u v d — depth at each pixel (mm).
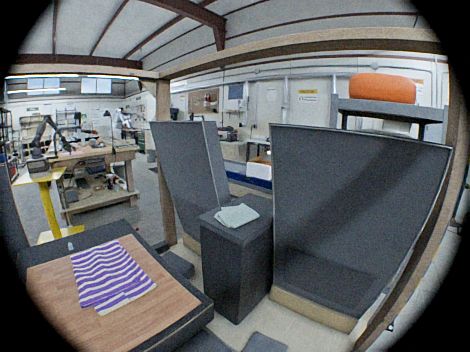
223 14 3859
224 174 853
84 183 2655
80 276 481
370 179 395
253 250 658
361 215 443
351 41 410
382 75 712
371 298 501
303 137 476
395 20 1791
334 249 545
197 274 1065
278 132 520
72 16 2743
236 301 675
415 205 329
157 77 1021
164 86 1074
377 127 2404
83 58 4975
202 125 710
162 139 972
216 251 694
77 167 1812
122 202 2662
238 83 3979
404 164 325
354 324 573
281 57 3236
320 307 686
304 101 3127
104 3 2680
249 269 667
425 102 1825
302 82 3081
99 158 1992
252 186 1157
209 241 711
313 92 2988
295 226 620
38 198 2339
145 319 409
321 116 2982
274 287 848
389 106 615
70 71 644
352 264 515
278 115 3511
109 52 5528
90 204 1986
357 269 508
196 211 1031
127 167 2408
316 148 464
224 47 4054
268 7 3136
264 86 3589
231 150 3723
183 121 781
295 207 587
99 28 3706
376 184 388
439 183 274
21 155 4823
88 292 434
